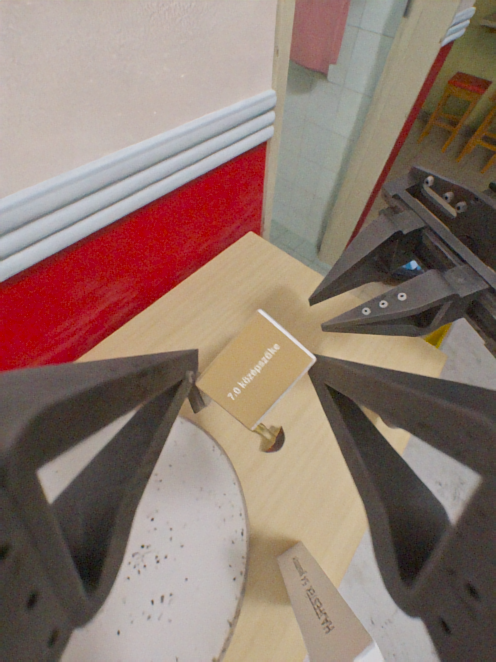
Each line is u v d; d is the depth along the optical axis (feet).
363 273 0.634
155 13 0.684
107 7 0.610
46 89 0.613
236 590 0.731
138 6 0.651
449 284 0.444
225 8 0.808
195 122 0.940
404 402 0.173
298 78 3.454
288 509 0.898
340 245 4.523
